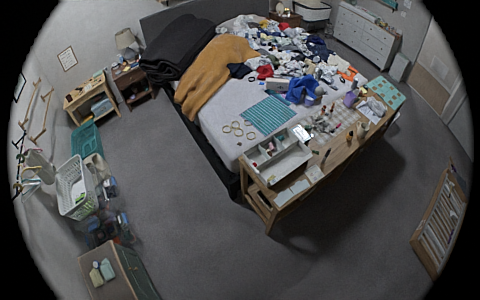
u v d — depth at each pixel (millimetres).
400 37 2562
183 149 2333
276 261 1671
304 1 2890
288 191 1246
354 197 1957
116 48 2223
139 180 2128
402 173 2064
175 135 2444
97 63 2178
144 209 1949
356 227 1781
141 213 1924
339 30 3458
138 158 2282
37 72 1428
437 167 2061
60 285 747
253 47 2399
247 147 1625
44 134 1436
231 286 1557
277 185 1273
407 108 2695
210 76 1992
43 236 867
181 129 2491
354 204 1915
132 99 2605
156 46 1955
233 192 1849
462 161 2065
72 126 2339
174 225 1867
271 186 1271
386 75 3175
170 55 1884
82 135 2358
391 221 1762
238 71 2069
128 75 2285
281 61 2121
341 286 1476
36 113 1330
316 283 1526
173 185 2096
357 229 1769
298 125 1479
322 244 1726
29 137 1114
